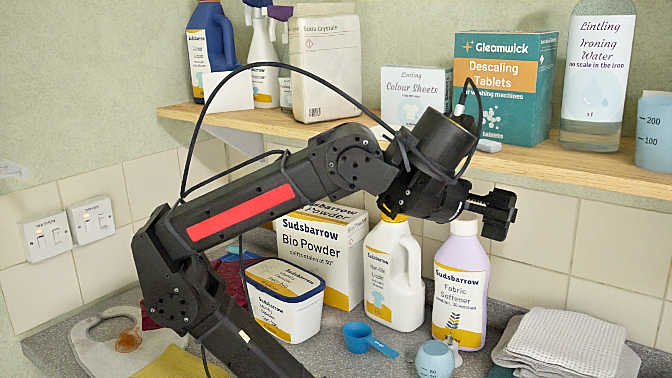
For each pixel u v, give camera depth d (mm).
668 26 751
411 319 1042
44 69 1035
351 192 545
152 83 1232
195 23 1170
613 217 871
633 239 861
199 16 1161
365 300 1106
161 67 1244
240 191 544
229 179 1476
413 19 999
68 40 1062
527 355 810
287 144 1303
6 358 1073
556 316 900
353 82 995
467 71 811
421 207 555
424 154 532
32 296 1092
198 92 1222
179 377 917
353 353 998
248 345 604
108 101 1154
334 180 538
